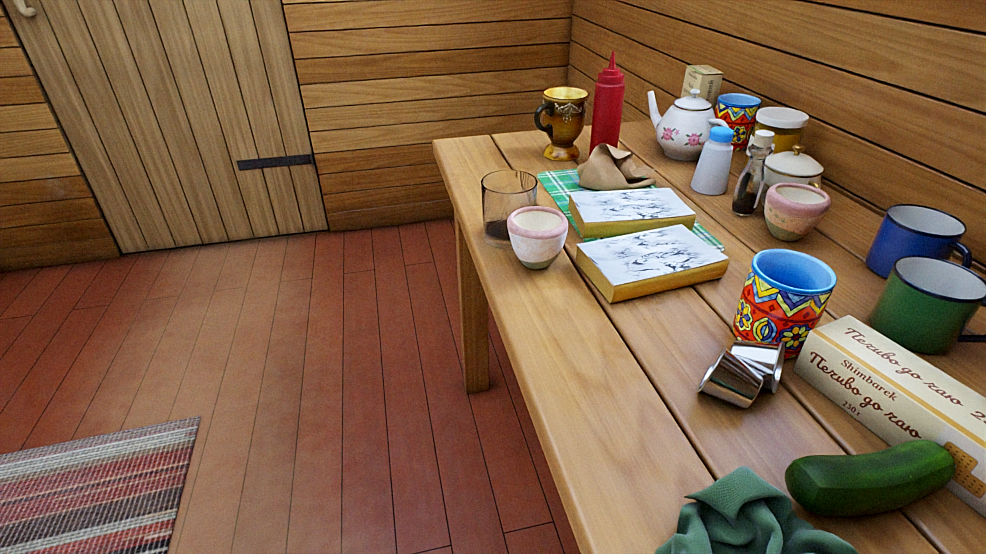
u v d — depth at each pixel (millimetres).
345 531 1187
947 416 446
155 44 1797
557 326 638
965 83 722
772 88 1069
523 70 2108
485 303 1352
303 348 1693
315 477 1302
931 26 757
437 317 1814
